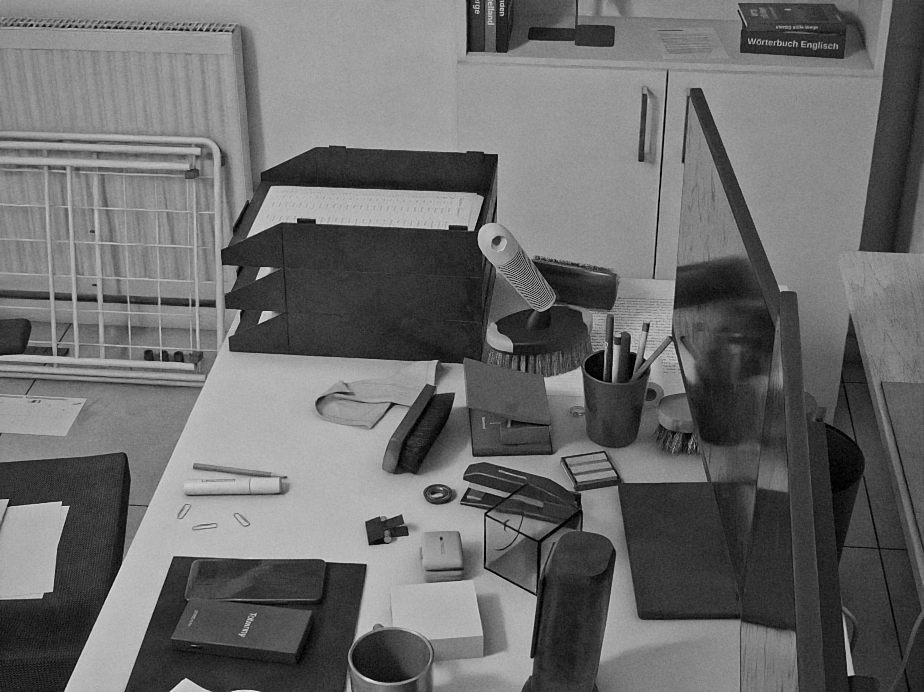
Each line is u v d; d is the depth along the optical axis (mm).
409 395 2015
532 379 1961
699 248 1681
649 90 2894
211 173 3315
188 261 3429
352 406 1999
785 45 2906
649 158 2964
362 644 1476
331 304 2066
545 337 2042
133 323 3631
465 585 1642
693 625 1631
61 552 2159
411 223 2127
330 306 2068
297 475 1869
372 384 2031
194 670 1565
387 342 2088
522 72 2901
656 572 1688
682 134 2932
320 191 2223
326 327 2085
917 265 2207
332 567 1712
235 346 2115
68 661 1972
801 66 2865
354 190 2227
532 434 1893
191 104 3239
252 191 3396
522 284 2008
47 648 1986
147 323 3628
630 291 2270
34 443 3209
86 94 3251
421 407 1901
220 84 3210
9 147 3270
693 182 1720
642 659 1585
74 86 3239
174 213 3376
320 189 2229
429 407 1914
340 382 2029
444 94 3273
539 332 2054
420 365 2050
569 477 1856
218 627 1597
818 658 871
